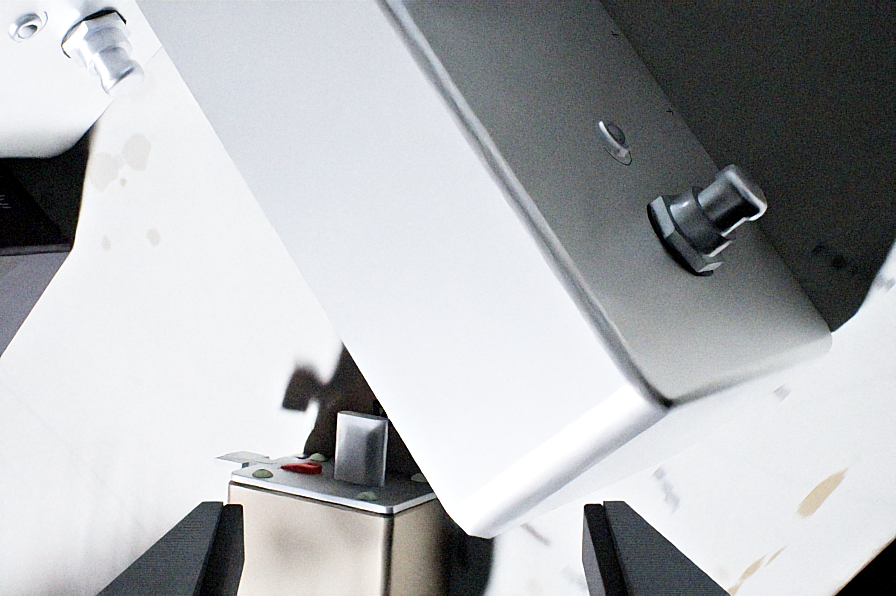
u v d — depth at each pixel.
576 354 0.225
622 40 0.314
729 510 0.317
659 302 0.242
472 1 0.263
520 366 0.229
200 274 0.383
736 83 0.310
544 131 0.250
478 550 0.348
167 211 0.387
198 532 0.145
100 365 0.402
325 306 0.246
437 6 0.249
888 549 1.033
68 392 0.408
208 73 0.255
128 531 0.401
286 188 0.249
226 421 0.382
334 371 0.365
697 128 0.315
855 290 0.301
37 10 0.337
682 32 0.315
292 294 0.369
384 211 0.240
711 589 0.133
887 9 0.294
